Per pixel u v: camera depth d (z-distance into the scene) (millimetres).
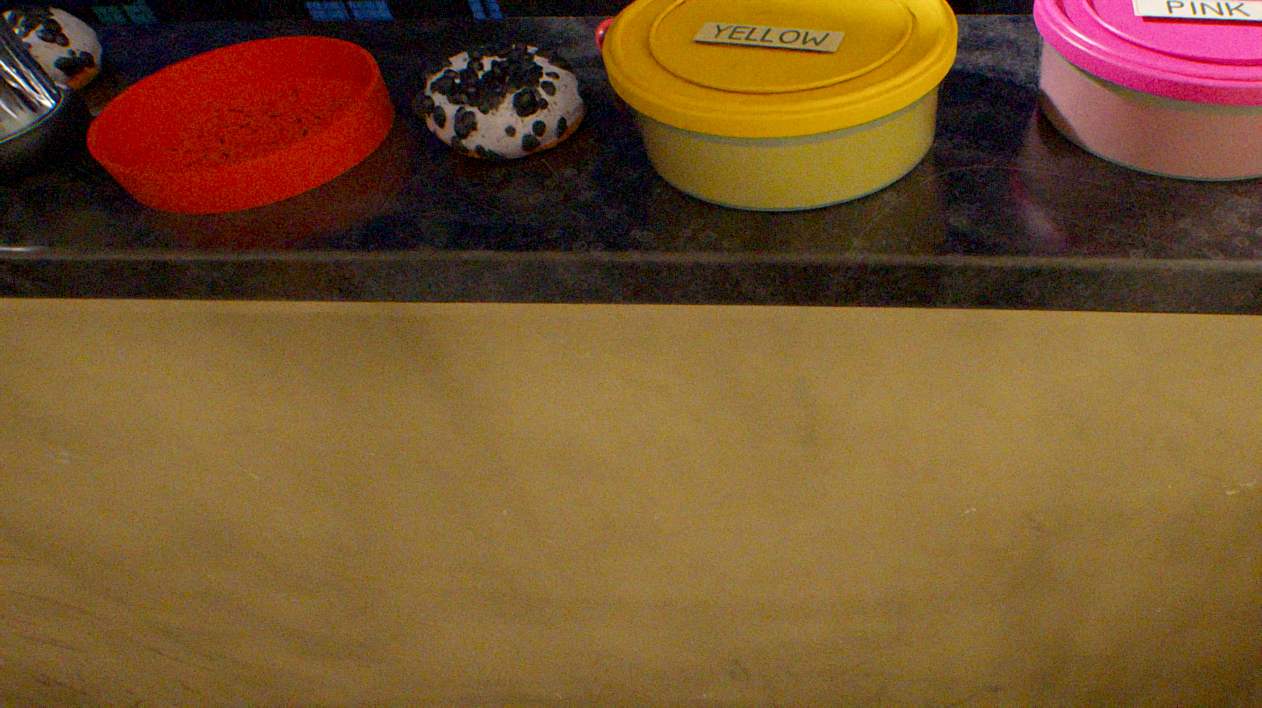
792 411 465
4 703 975
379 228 375
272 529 602
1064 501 521
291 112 441
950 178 387
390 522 585
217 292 386
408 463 525
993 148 402
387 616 713
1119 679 739
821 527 560
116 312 427
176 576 673
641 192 387
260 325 430
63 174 412
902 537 565
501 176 398
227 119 438
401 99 448
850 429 475
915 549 577
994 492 517
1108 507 524
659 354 433
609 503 550
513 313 414
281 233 375
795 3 396
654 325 416
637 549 597
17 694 945
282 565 647
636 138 416
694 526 568
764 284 367
